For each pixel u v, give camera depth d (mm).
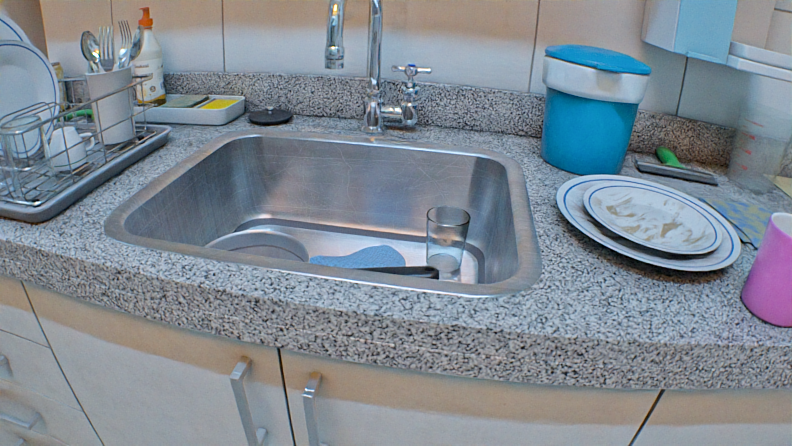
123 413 594
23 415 703
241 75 883
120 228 480
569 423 452
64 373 584
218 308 414
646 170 720
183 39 884
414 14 806
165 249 450
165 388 534
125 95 655
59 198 491
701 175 722
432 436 488
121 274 419
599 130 650
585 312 398
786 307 356
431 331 387
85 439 681
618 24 752
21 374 625
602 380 387
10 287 516
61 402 637
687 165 788
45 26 904
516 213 568
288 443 538
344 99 877
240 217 824
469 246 802
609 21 753
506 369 394
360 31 835
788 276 347
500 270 596
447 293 417
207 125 832
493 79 839
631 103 635
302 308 397
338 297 405
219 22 859
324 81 866
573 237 520
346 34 841
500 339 380
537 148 797
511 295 419
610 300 414
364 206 820
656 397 421
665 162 760
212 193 727
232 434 553
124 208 523
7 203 512
